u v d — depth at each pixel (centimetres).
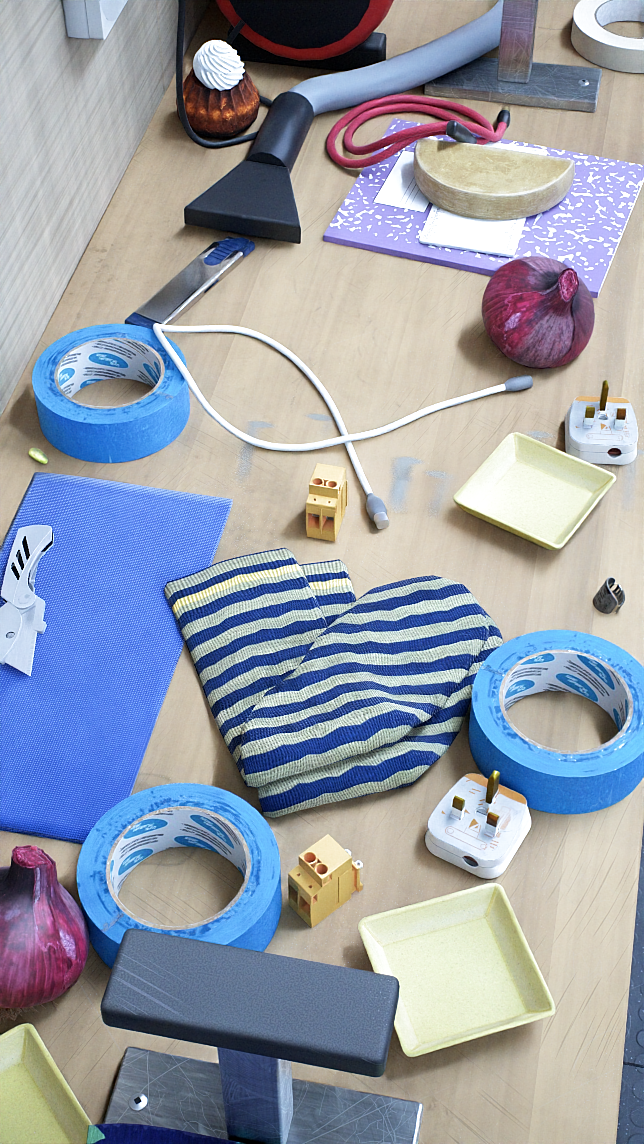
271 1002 72.9
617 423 117.9
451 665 103.8
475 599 108.0
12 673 105.2
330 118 150.2
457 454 119.4
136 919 88.8
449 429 121.3
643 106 151.2
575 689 103.8
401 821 97.7
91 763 100.2
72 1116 83.6
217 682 103.7
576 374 125.5
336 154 144.6
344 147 146.9
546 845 96.5
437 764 100.5
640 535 113.7
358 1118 83.9
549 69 153.5
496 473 116.5
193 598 108.3
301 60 153.1
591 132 148.3
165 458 119.3
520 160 138.4
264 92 153.2
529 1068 87.0
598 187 141.3
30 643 106.0
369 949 89.4
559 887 94.5
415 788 99.3
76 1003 89.7
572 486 116.2
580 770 95.3
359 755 97.8
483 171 137.5
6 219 118.2
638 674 100.2
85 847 91.9
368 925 90.8
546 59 157.0
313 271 134.5
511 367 126.1
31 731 102.0
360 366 126.2
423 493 116.7
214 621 106.7
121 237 137.8
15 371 124.6
